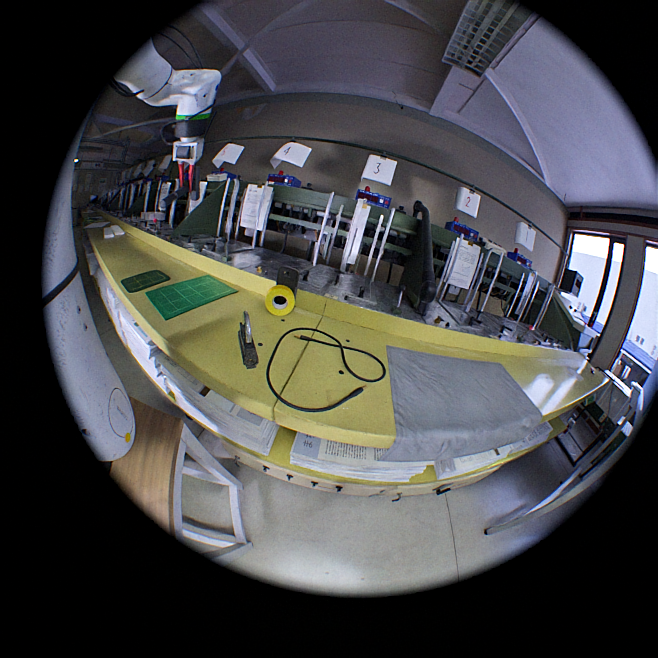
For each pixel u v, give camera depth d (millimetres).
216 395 324
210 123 1569
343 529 226
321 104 1584
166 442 85
